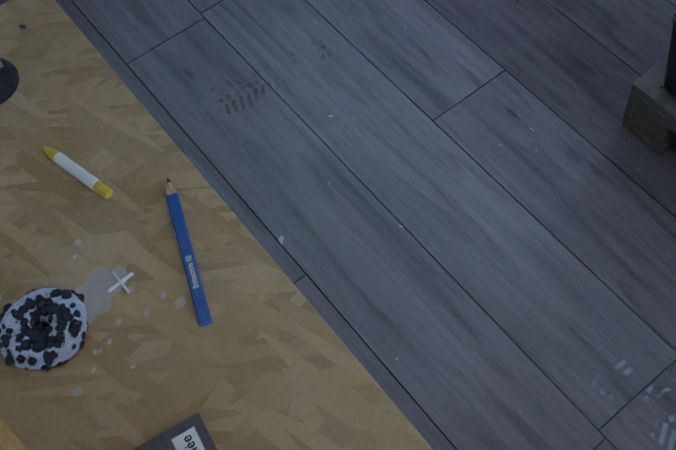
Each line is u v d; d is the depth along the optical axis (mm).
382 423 930
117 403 951
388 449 916
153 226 1063
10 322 971
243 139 2139
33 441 933
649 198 2015
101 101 1164
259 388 954
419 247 1971
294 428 931
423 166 2081
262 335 986
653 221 1984
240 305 1006
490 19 2309
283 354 973
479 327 1867
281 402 946
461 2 2343
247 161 2106
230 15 2348
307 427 931
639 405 1770
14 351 957
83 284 1026
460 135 2123
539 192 2033
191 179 1096
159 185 1093
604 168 2060
